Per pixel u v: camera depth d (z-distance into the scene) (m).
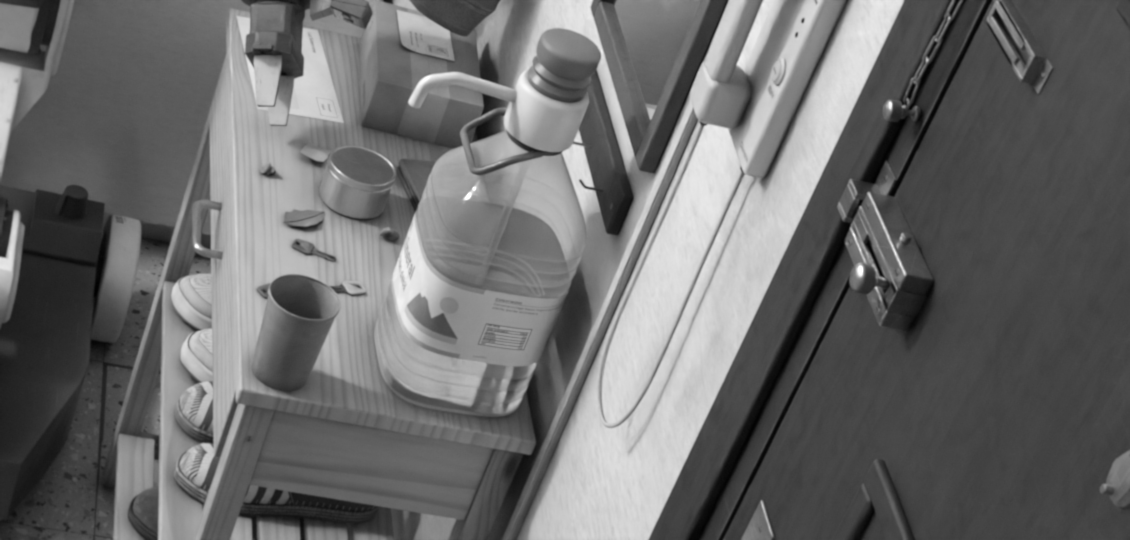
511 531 2.375
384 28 2.817
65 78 3.540
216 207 2.631
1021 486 1.411
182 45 3.535
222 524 2.351
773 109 1.872
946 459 1.512
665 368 2.054
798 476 1.734
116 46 3.519
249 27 2.844
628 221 2.237
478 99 2.747
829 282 1.746
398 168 2.674
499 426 2.329
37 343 3.197
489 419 2.333
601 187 2.296
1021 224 1.477
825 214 1.749
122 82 3.558
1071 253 1.409
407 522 2.827
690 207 2.075
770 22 1.914
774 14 1.909
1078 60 1.448
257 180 2.560
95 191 3.670
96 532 3.168
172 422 2.813
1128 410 1.312
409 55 2.780
